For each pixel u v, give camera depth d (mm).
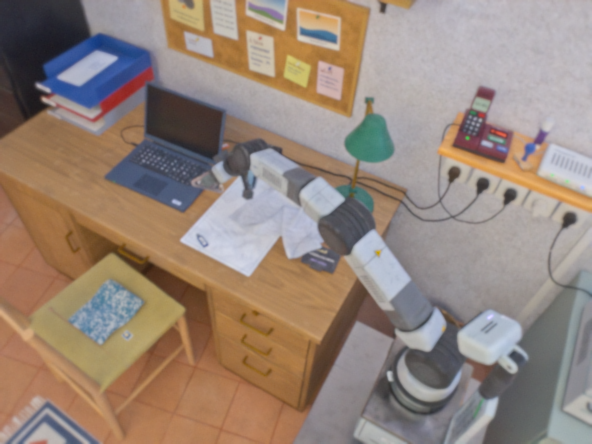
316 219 1083
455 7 1305
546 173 1304
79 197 1665
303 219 1641
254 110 1939
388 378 1229
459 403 1199
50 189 1679
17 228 2486
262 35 1655
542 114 1383
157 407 1967
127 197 1678
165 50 1960
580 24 1189
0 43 1760
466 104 1476
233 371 1997
